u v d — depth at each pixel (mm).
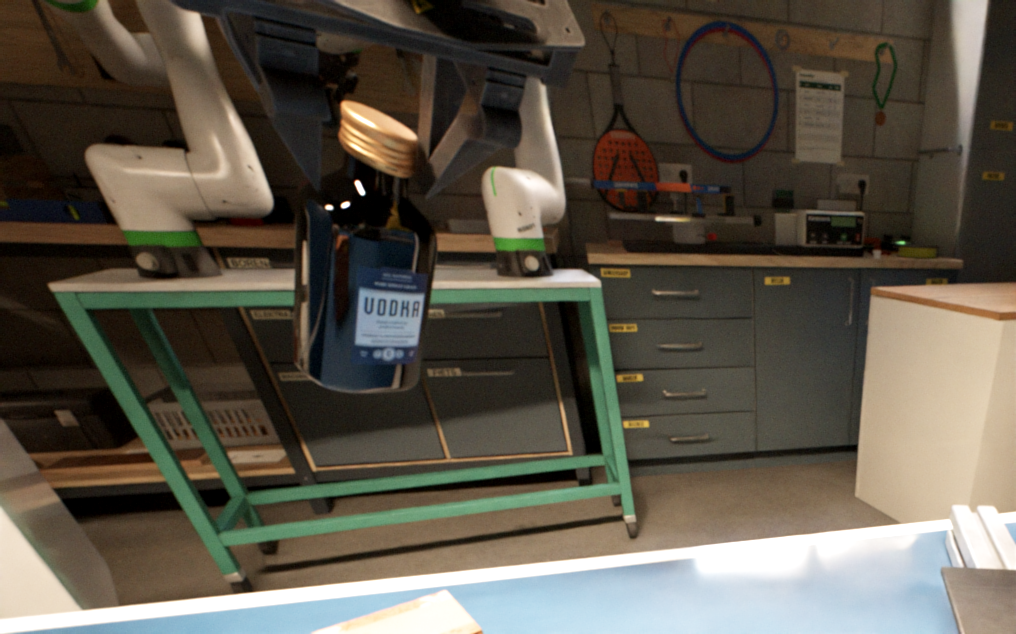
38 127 2015
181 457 2192
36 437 2196
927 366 2050
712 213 2688
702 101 2471
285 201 2237
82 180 2105
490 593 481
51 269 2199
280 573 1945
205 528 1676
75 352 2335
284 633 428
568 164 2455
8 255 1725
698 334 2416
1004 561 470
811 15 2425
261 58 230
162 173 1393
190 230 1478
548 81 294
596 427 3034
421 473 2339
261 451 2318
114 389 1462
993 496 2130
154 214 1415
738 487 2663
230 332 1943
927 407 2105
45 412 2166
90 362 2363
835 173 2742
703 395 2550
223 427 2301
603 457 2326
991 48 2281
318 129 266
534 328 2183
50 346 2306
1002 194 2571
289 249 1883
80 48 1942
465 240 1954
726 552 551
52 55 1933
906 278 2533
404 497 2456
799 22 2426
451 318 2096
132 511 2267
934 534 596
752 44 2400
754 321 2453
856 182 2742
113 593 1074
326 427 2163
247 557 2021
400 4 232
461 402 2243
